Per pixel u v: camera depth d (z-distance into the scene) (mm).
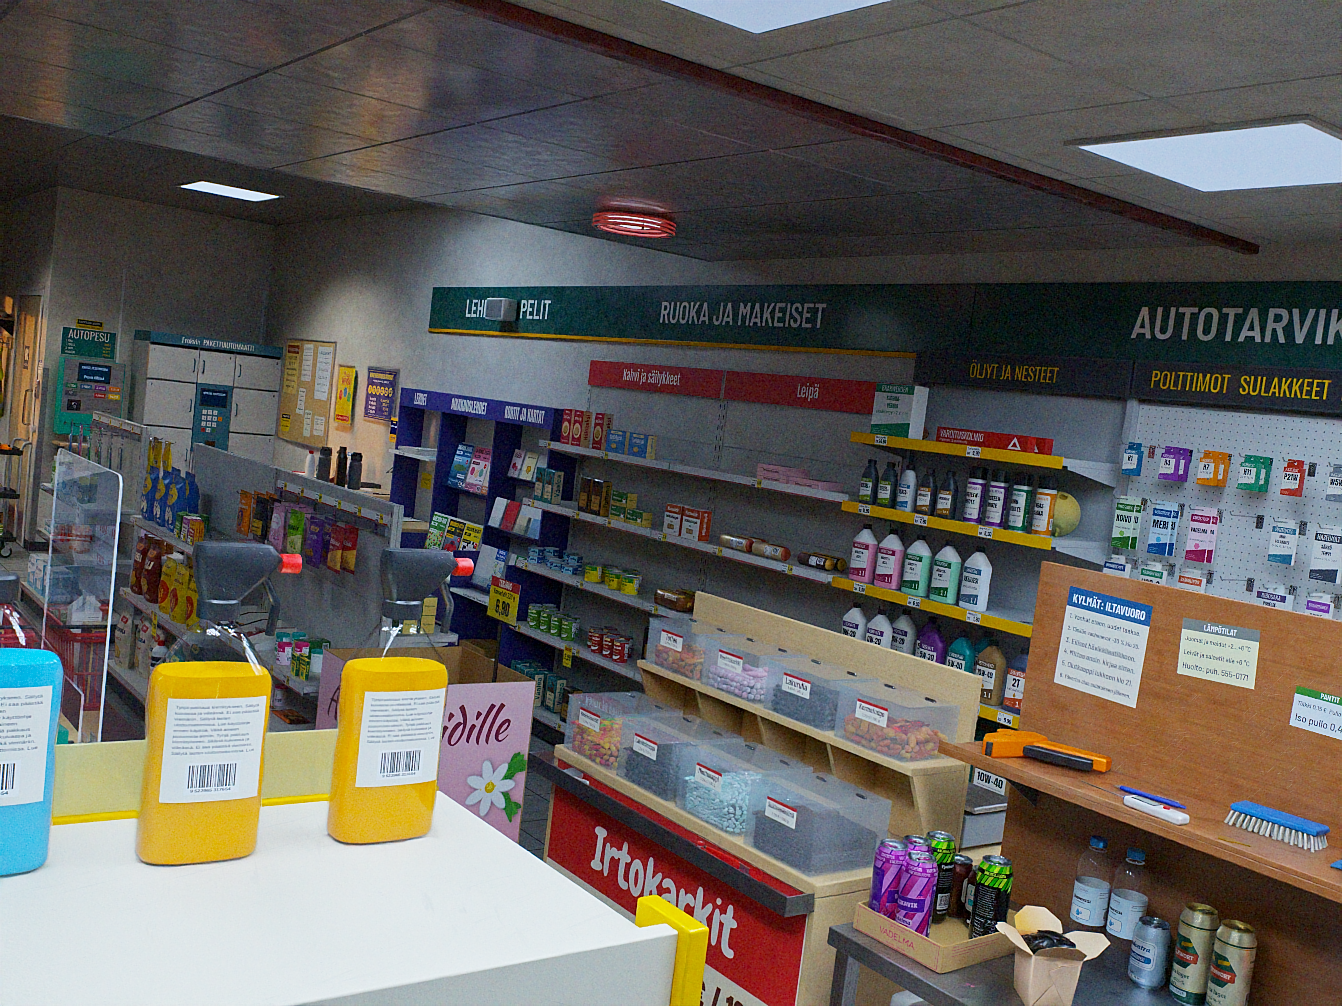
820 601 5621
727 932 2726
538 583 7220
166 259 10905
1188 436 4265
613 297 7048
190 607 5873
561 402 7456
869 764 2920
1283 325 4041
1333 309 3919
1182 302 4323
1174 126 2824
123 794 2286
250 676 1034
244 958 881
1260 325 4101
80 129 4643
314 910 972
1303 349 3987
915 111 2962
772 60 2682
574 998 926
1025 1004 2195
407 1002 845
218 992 830
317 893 1004
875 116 3055
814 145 3453
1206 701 2374
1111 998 2271
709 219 5013
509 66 2994
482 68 3054
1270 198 3436
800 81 2821
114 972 840
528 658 7247
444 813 1224
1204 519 4094
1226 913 2324
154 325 10918
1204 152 2984
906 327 5313
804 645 3147
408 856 1104
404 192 5271
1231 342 4177
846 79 2760
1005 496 4503
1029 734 2579
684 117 3305
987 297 4984
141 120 4341
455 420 8278
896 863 2403
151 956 868
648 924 1008
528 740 4539
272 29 2915
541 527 7184
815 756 3098
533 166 4295
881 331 5425
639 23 2532
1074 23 2227
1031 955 2174
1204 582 4089
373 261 9675
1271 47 2230
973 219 4305
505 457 7718
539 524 7258
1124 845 2494
